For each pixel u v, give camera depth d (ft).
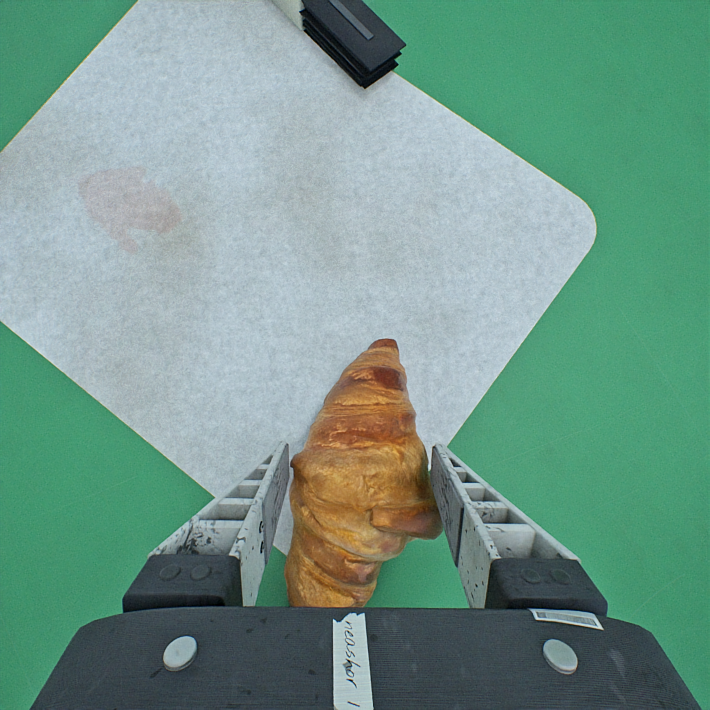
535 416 0.706
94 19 0.811
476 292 0.722
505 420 0.706
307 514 0.553
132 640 0.243
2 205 0.757
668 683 0.231
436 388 0.704
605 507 0.687
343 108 0.768
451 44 0.792
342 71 0.777
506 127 0.770
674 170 0.754
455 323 0.717
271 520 0.449
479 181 0.747
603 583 0.673
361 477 0.518
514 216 0.738
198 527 0.369
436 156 0.754
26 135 0.772
